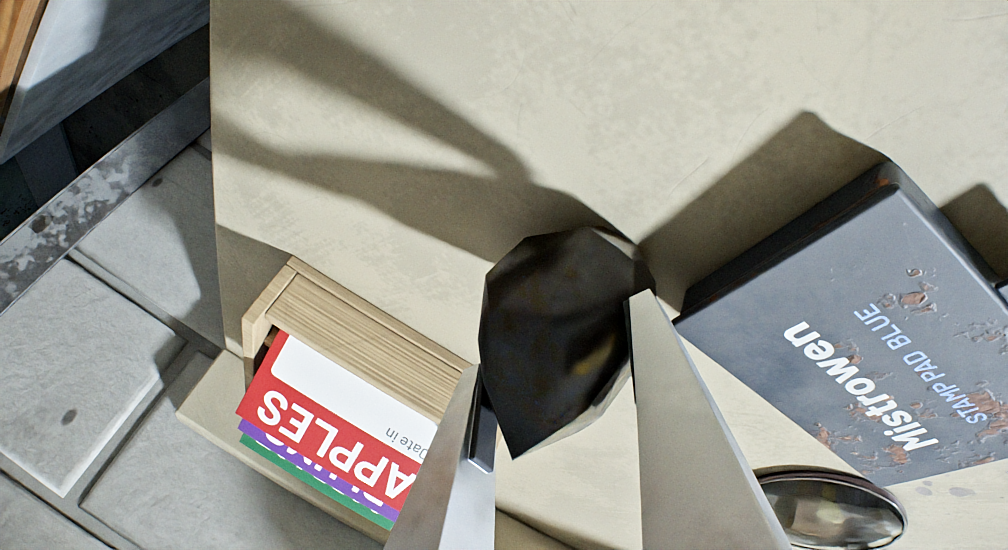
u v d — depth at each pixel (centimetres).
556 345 14.9
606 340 14.5
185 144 47.5
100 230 41.1
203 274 42.8
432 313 24.3
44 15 41.7
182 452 35.8
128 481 33.4
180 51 149.5
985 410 13.7
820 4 10.2
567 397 14.1
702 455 9.5
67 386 34.6
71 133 210.6
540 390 14.4
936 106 10.6
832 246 12.4
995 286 11.4
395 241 21.7
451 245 20.6
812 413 16.8
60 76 57.2
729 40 11.6
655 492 9.5
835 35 10.5
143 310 39.8
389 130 17.7
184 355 39.4
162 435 35.8
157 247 42.3
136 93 172.4
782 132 12.6
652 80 13.1
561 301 15.4
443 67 15.2
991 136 10.4
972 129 10.5
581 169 15.9
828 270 12.9
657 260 17.2
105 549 30.9
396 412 26.0
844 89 11.2
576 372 14.4
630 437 25.4
